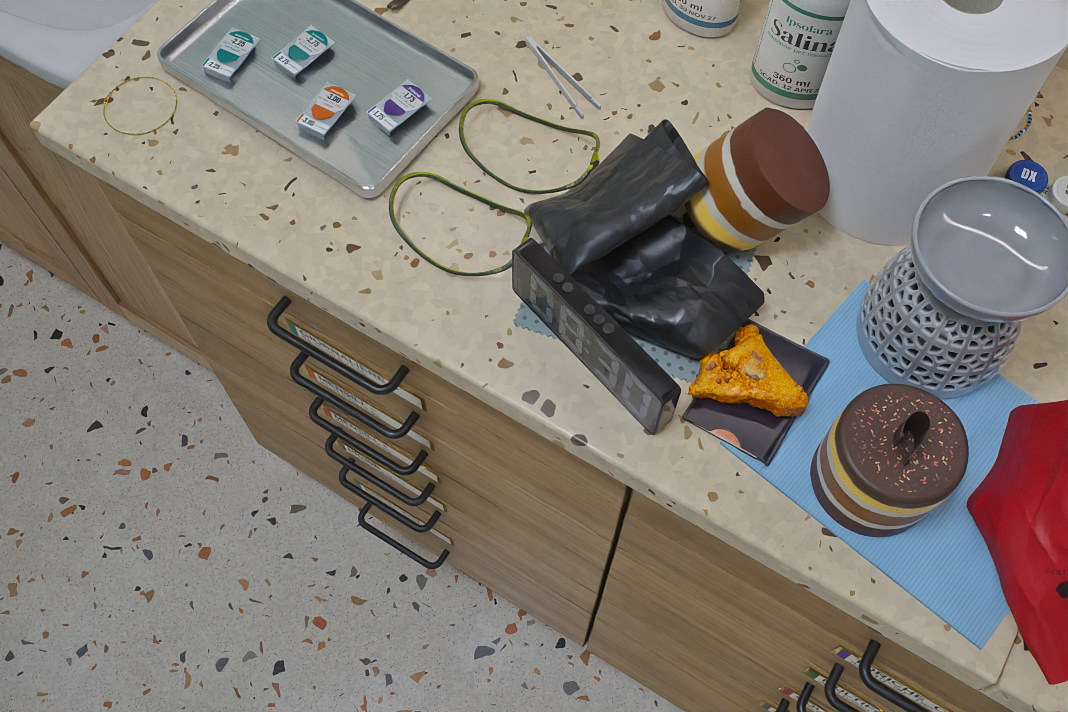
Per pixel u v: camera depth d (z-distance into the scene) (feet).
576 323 2.466
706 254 2.606
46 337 5.835
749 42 3.062
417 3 3.111
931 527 2.420
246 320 3.521
